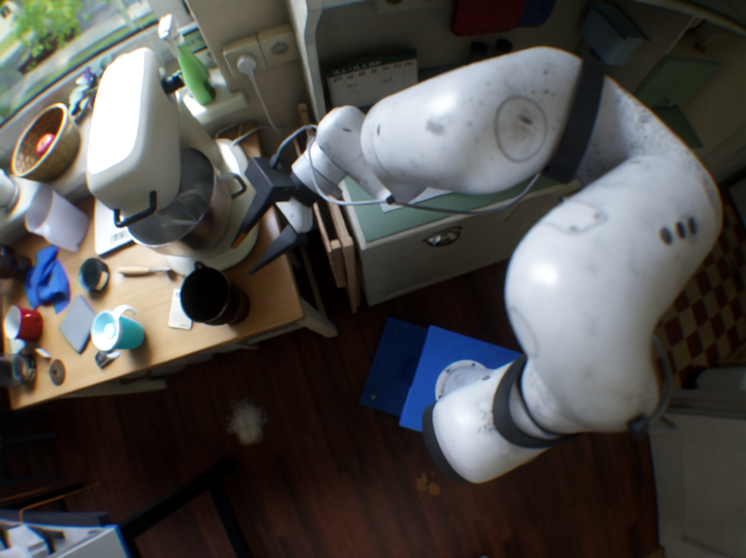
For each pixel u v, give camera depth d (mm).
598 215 131
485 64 170
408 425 640
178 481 1303
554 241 134
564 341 122
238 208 673
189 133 565
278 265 681
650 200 129
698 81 618
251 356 1454
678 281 125
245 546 1063
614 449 1325
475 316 1494
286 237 522
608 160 189
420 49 695
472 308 1503
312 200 513
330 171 479
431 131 178
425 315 1497
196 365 1441
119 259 687
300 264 1505
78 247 697
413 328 1471
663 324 1470
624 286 115
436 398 646
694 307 1489
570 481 1298
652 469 1283
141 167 368
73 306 648
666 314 1483
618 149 178
